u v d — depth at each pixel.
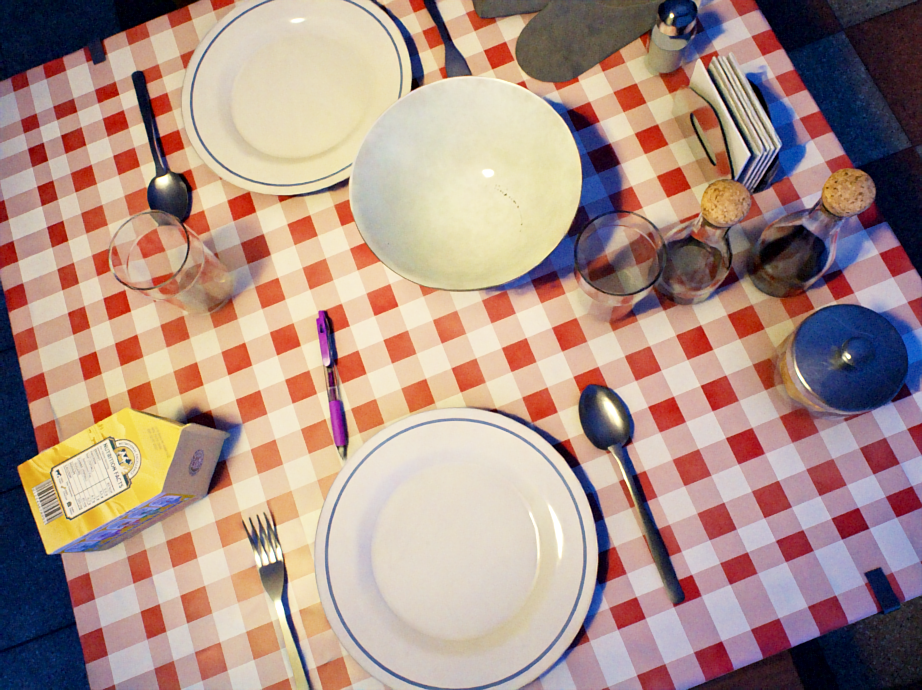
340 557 0.608
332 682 0.603
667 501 0.611
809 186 0.665
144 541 0.647
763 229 0.659
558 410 0.638
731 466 0.612
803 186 0.666
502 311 0.665
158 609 0.631
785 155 0.675
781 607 0.582
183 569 0.637
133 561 0.644
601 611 0.595
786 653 0.845
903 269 0.638
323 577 0.603
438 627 0.597
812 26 1.533
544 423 0.637
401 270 0.595
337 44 0.744
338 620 0.594
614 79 0.711
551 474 0.606
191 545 0.642
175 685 0.614
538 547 0.604
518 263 0.607
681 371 0.636
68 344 0.701
